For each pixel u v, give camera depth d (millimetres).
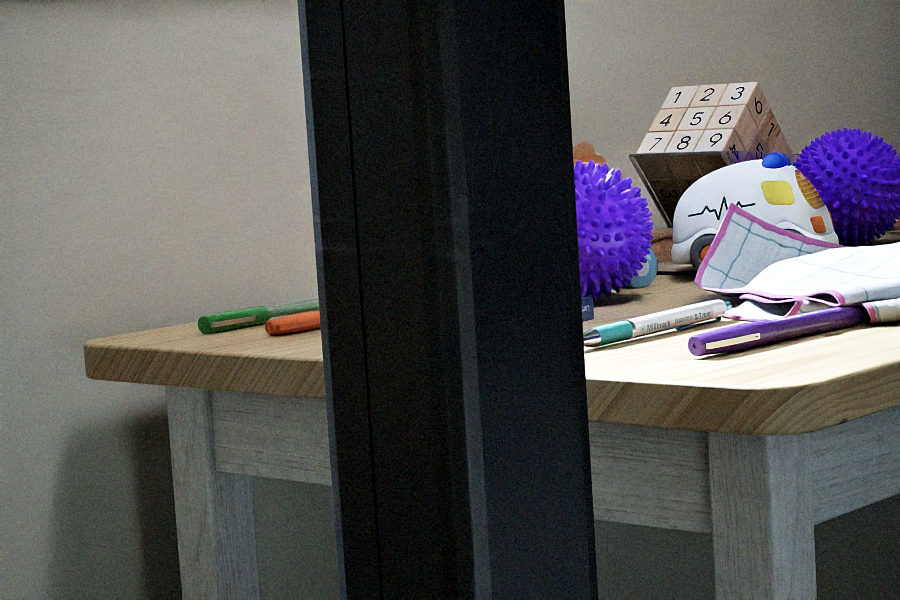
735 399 854
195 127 1284
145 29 1251
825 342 973
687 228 1312
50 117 1199
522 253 347
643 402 889
